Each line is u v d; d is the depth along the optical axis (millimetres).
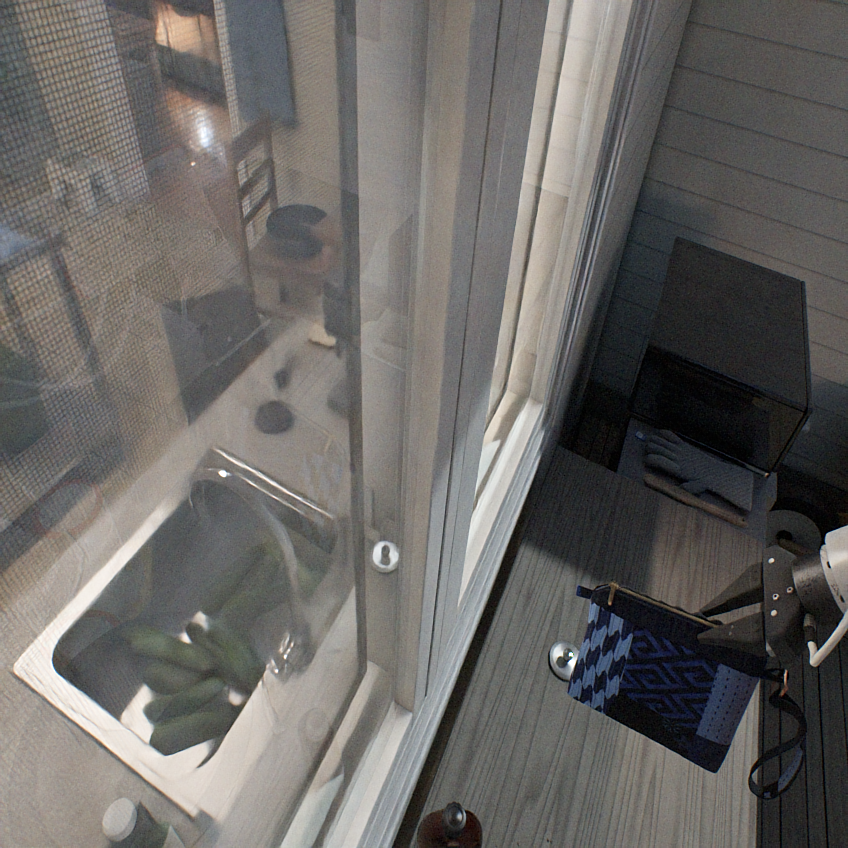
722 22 1900
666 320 1570
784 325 1616
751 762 1007
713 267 1788
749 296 1698
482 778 949
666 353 1489
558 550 1255
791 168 2019
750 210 2146
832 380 2323
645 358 1524
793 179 2033
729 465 1513
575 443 2794
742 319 1613
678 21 1586
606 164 941
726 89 1988
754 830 939
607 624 697
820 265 2132
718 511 1388
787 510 2210
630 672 700
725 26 1901
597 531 1298
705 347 1508
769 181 2070
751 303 1673
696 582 1236
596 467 1423
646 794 958
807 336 1592
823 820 1825
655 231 2347
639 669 692
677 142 2142
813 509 2160
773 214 2118
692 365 1474
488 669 1069
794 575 559
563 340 1146
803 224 2090
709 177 2153
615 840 910
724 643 610
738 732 1039
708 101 2031
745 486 1465
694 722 681
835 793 1881
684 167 2175
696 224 2260
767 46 1878
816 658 511
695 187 2193
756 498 1481
